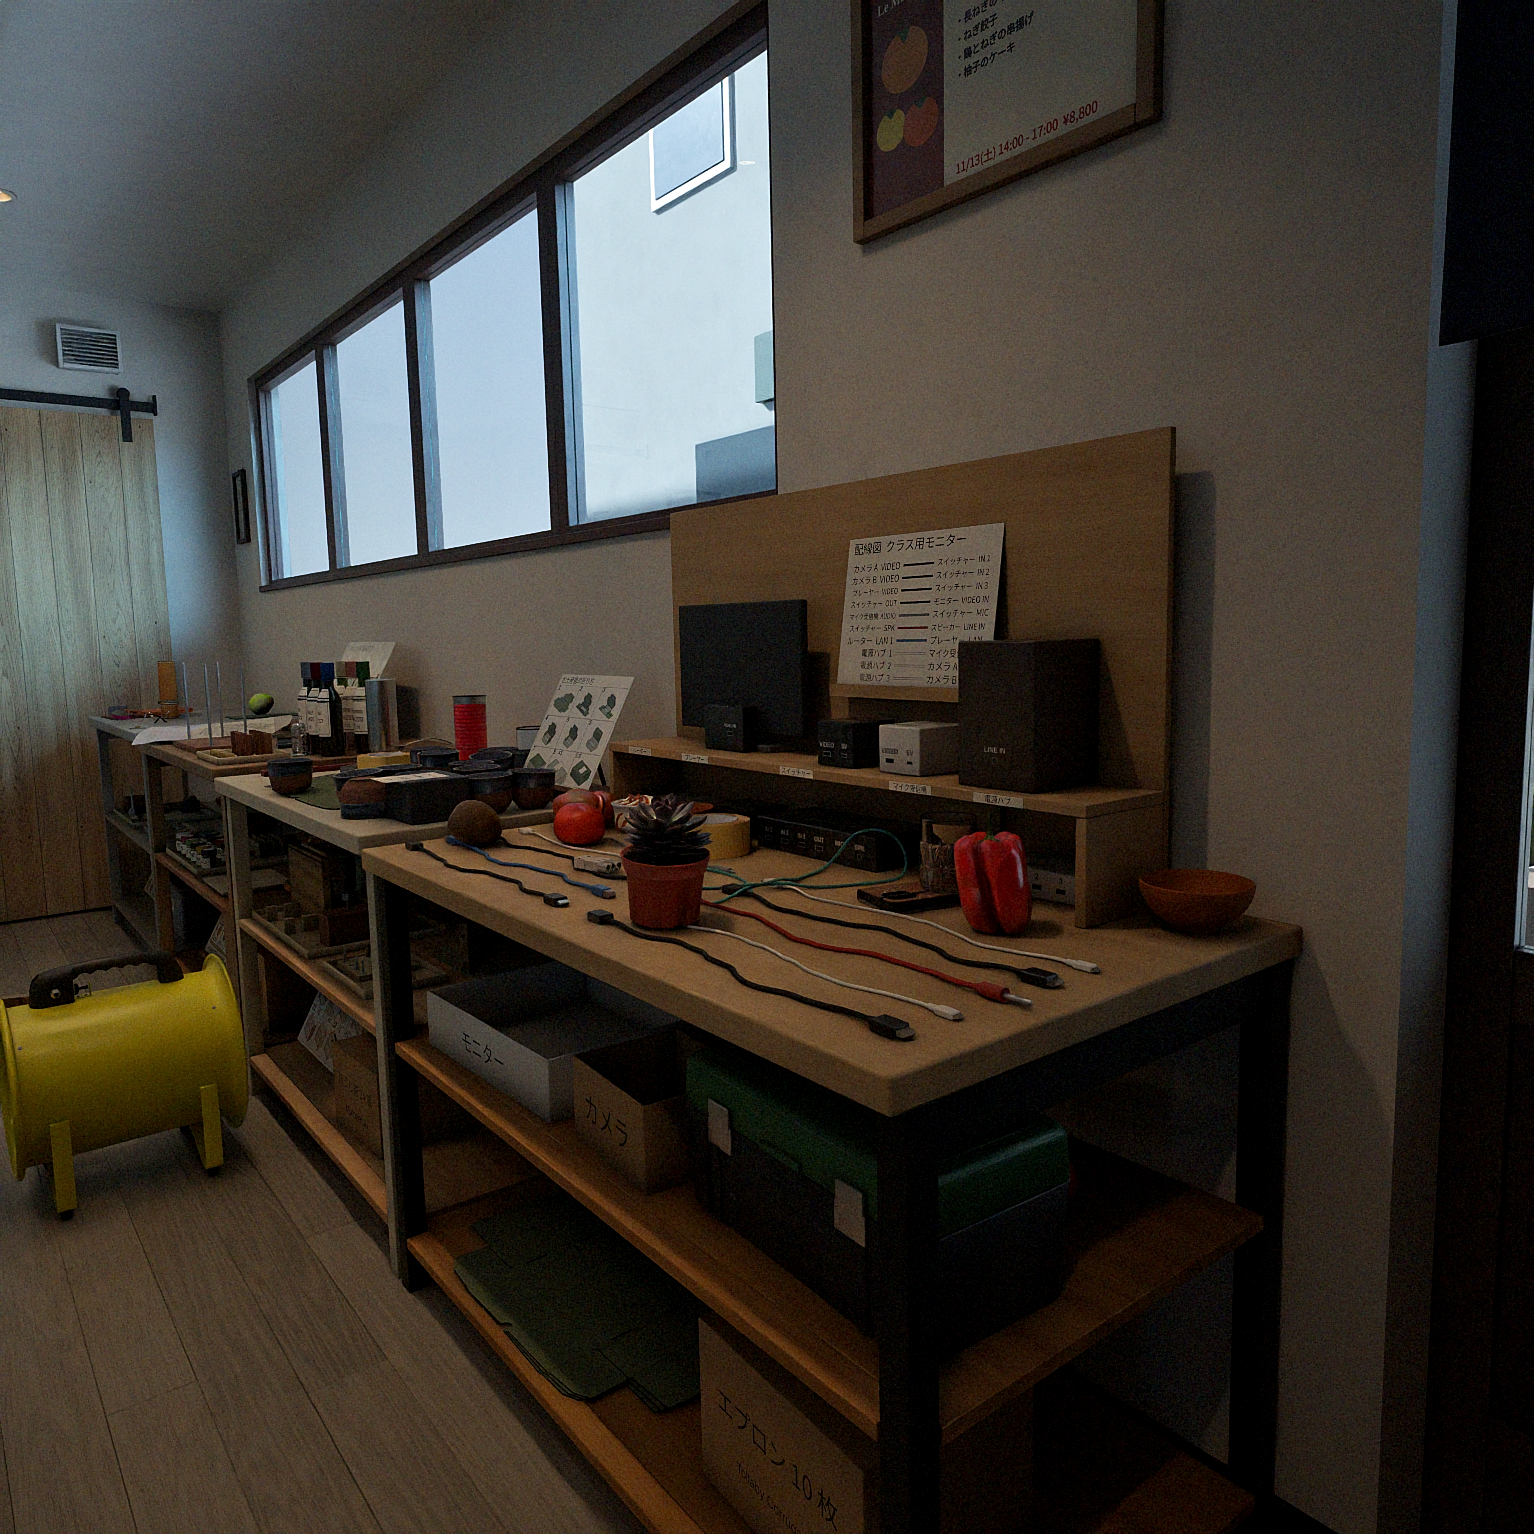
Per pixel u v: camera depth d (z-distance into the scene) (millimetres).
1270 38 1180
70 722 4487
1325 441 1171
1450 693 1182
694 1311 1623
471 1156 2141
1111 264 1353
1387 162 1101
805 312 1798
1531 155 936
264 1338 1757
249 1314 1821
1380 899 1168
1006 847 1203
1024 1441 1192
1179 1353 1410
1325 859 1210
